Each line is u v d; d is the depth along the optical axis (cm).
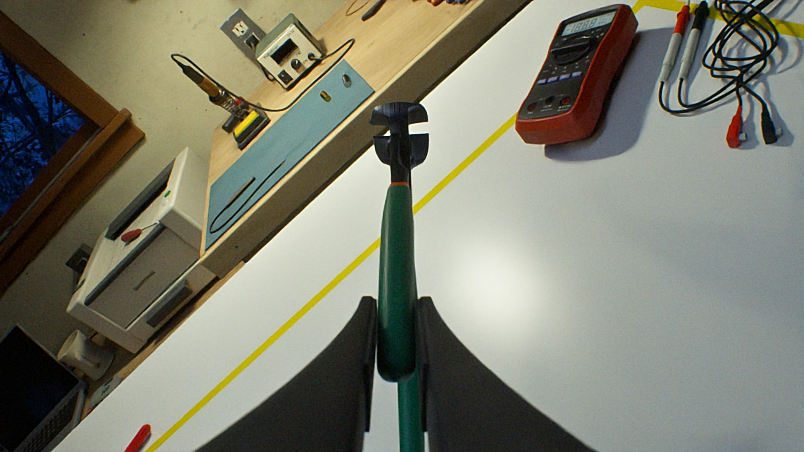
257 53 110.5
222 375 58.9
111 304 113.4
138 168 141.8
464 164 54.2
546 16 63.2
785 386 23.7
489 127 55.6
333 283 56.0
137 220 132.4
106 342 142.4
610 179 39.9
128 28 125.8
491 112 57.3
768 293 27.0
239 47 130.9
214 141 131.0
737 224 30.7
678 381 27.4
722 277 29.3
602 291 34.2
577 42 46.0
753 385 24.7
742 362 25.8
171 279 114.2
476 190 50.1
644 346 29.9
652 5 50.4
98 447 68.4
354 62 96.2
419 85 79.0
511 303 38.6
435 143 60.9
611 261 35.2
